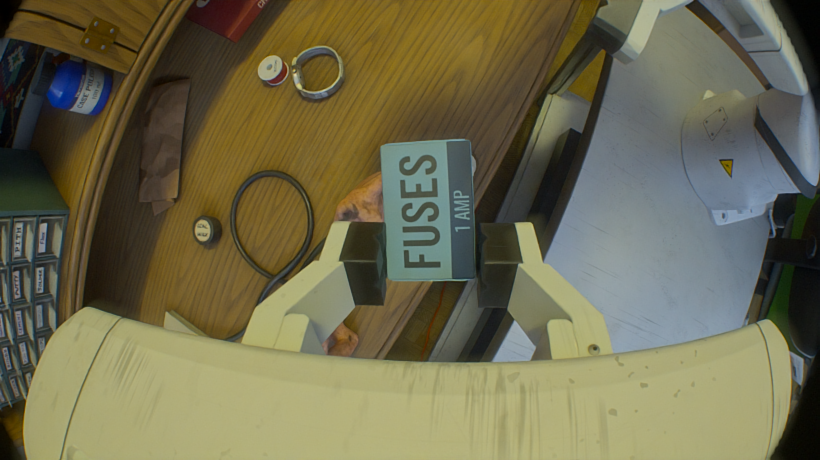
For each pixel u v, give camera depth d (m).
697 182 0.313
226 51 0.417
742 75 0.289
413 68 0.380
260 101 0.410
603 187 0.347
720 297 0.320
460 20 0.369
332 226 0.096
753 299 0.858
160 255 0.445
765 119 0.161
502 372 0.052
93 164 0.247
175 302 0.444
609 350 0.058
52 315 0.269
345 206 0.233
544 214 0.773
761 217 0.299
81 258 0.275
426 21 0.375
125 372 0.052
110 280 0.471
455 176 0.093
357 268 0.087
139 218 0.451
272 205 0.412
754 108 0.180
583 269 0.354
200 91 0.425
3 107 0.189
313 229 0.405
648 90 0.330
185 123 0.430
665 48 0.319
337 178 0.399
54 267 0.261
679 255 0.332
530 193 0.872
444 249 0.096
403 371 0.054
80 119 0.251
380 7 0.382
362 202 0.243
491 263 0.081
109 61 0.204
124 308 0.467
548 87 0.846
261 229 0.416
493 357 0.374
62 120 0.260
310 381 0.052
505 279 0.084
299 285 0.079
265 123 0.410
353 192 0.248
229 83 0.417
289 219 0.409
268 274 0.410
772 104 0.142
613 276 0.349
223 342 0.060
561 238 0.357
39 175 0.243
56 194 0.251
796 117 0.098
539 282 0.074
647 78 0.329
